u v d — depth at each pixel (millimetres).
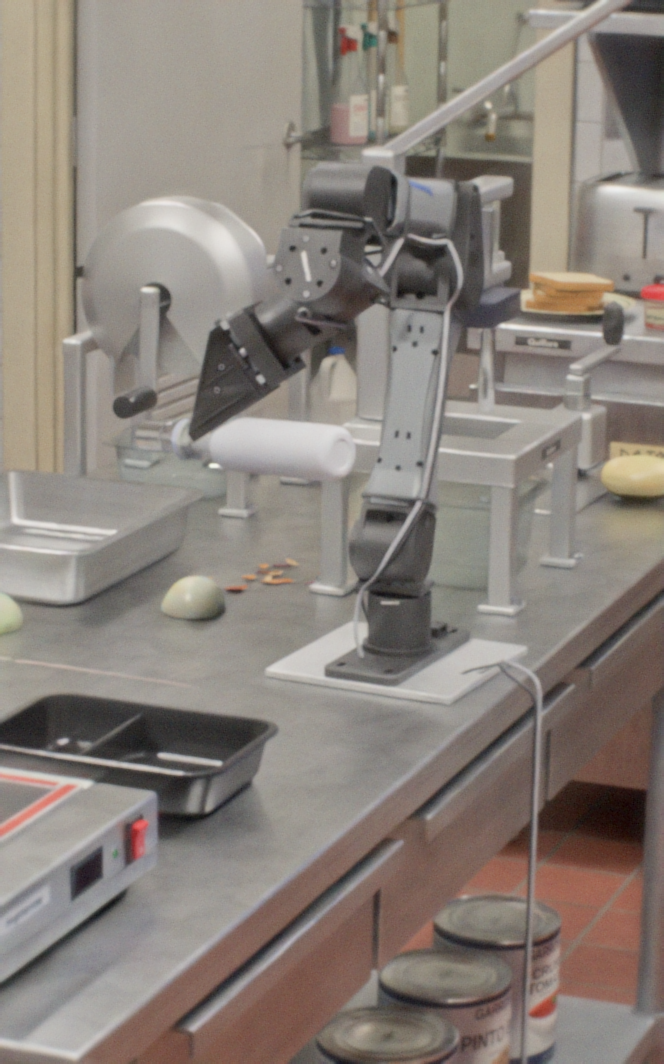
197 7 6213
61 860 2067
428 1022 3201
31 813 2147
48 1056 1914
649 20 4758
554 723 2872
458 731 2606
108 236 3395
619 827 5054
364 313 3077
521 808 2916
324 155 7359
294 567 3157
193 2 6193
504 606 2985
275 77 6620
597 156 5319
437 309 2738
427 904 2665
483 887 4763
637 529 3347
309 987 2394
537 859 4895
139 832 2168
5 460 5895
